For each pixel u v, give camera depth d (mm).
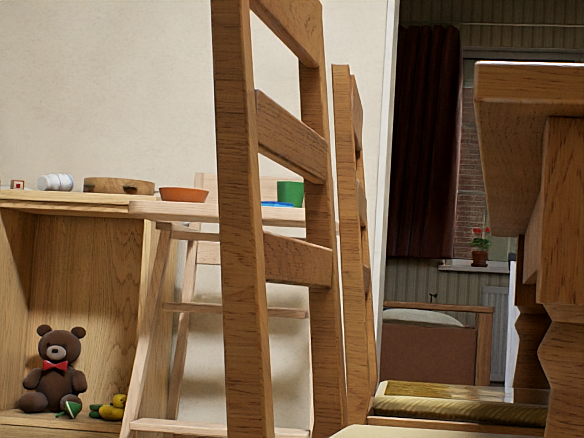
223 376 3583
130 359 3608
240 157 1040
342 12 3605
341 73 1835
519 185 1375
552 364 874
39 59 3739
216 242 3263
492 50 8339
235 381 1027
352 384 1803
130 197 3337
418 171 8111
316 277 1318
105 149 3687
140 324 3320
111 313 3627
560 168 866
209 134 3641
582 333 864
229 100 1045
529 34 8200
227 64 1048
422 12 8322
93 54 3714
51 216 3676
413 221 8082
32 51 3745
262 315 1038
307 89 1434
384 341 5317
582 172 863
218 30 1052
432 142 8091
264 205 2729
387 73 3567
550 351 874
